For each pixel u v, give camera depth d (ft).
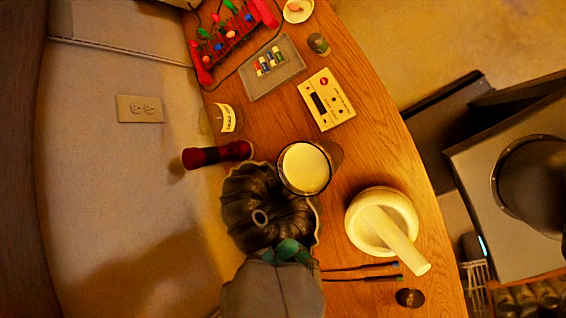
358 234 0.889
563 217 0.310
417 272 0.541
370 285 1.001
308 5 1.288
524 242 0.540
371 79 1.063
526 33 1.636
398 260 0.914
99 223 0.987
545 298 0.690
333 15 1.192
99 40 1.507
